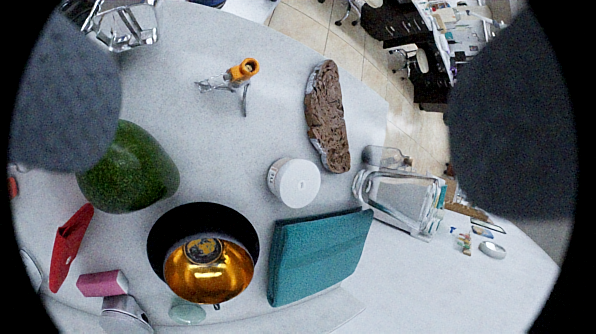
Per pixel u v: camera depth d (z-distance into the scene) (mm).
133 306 116
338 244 276
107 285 95
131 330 86
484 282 309
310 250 243
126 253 134
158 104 141
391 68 1931
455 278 401
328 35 1298
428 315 260
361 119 312
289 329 242
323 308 313
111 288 98
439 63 1487
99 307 88
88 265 93
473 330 132
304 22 1149
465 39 4424
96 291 81
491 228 1016
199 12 135
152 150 97
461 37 4499
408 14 1000
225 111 184
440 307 276
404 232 925
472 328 141
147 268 151
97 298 91
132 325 89
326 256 266
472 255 560
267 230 242
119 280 111
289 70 216
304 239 231
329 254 269
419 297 345
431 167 3705
